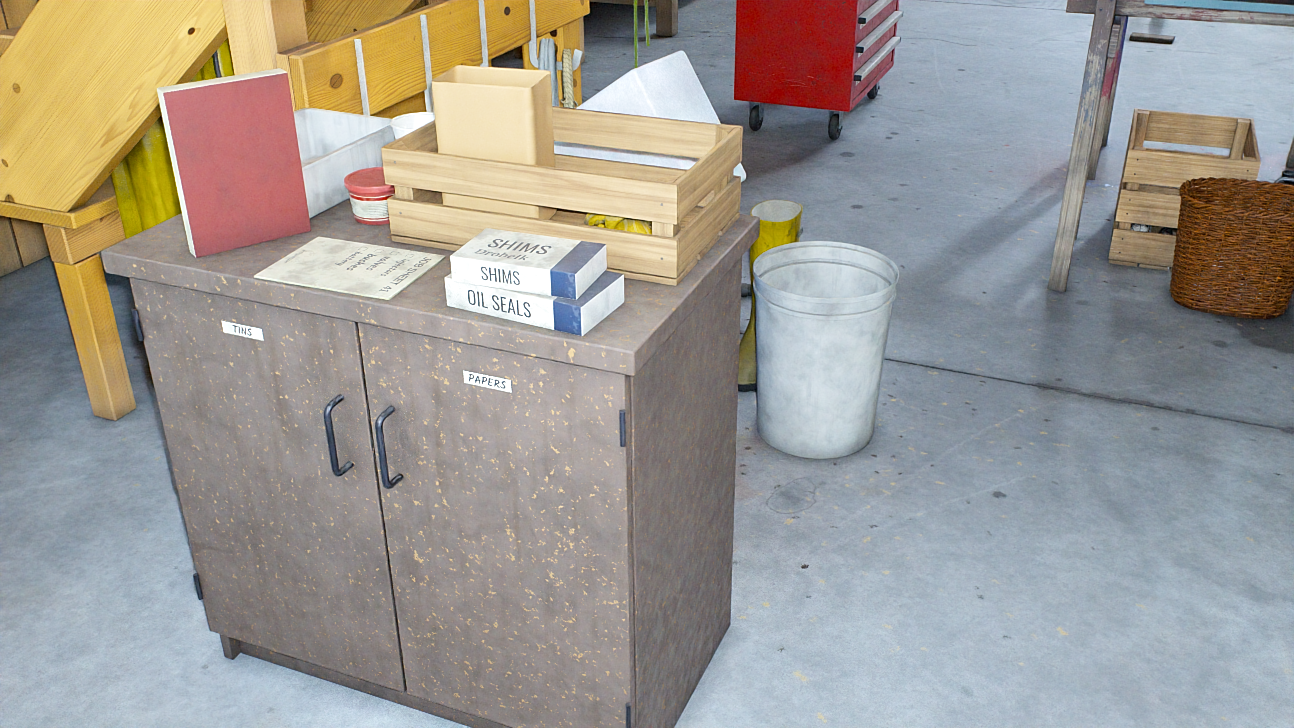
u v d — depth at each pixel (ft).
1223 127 12.178
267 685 6.731
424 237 5.629
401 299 5.136
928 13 21.827
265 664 6.881
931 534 7.912
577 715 5.853
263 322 5.516
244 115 5.432
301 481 5.897
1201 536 7.868
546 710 5.927
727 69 18.489
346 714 6.527
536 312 4.864
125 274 5.642
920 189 13.701
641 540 5.373
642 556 5.425
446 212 5.518
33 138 8.225
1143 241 11.583
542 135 5.624
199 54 7.354
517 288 4.876
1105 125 14.827
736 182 5.792
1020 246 12.198
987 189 13.678
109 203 8.704
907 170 14.281
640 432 5.111
